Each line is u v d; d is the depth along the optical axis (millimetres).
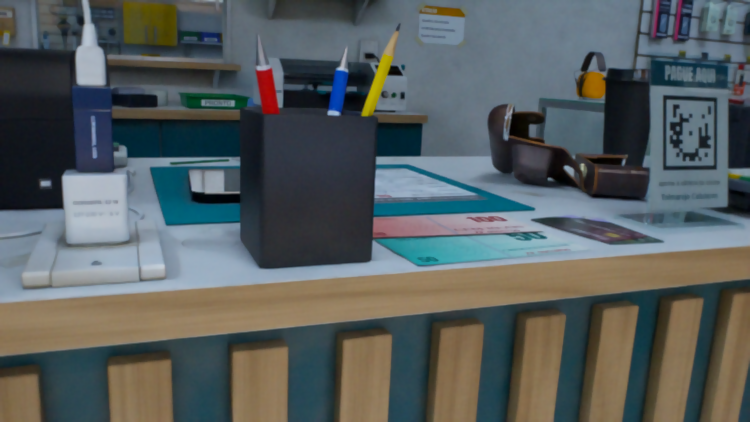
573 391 522
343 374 422
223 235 469
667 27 3001
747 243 518
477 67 2727
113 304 340
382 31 2538
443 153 2757
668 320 527
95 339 341
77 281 346
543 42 2820
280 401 409
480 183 763
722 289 561
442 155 2758
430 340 459
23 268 373
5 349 325
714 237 534
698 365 572
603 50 2946
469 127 2776
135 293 344
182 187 635
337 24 2466
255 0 2336
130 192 613
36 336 329
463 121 2759
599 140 3050
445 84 2690
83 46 372
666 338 530
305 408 434
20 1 2065
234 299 364
